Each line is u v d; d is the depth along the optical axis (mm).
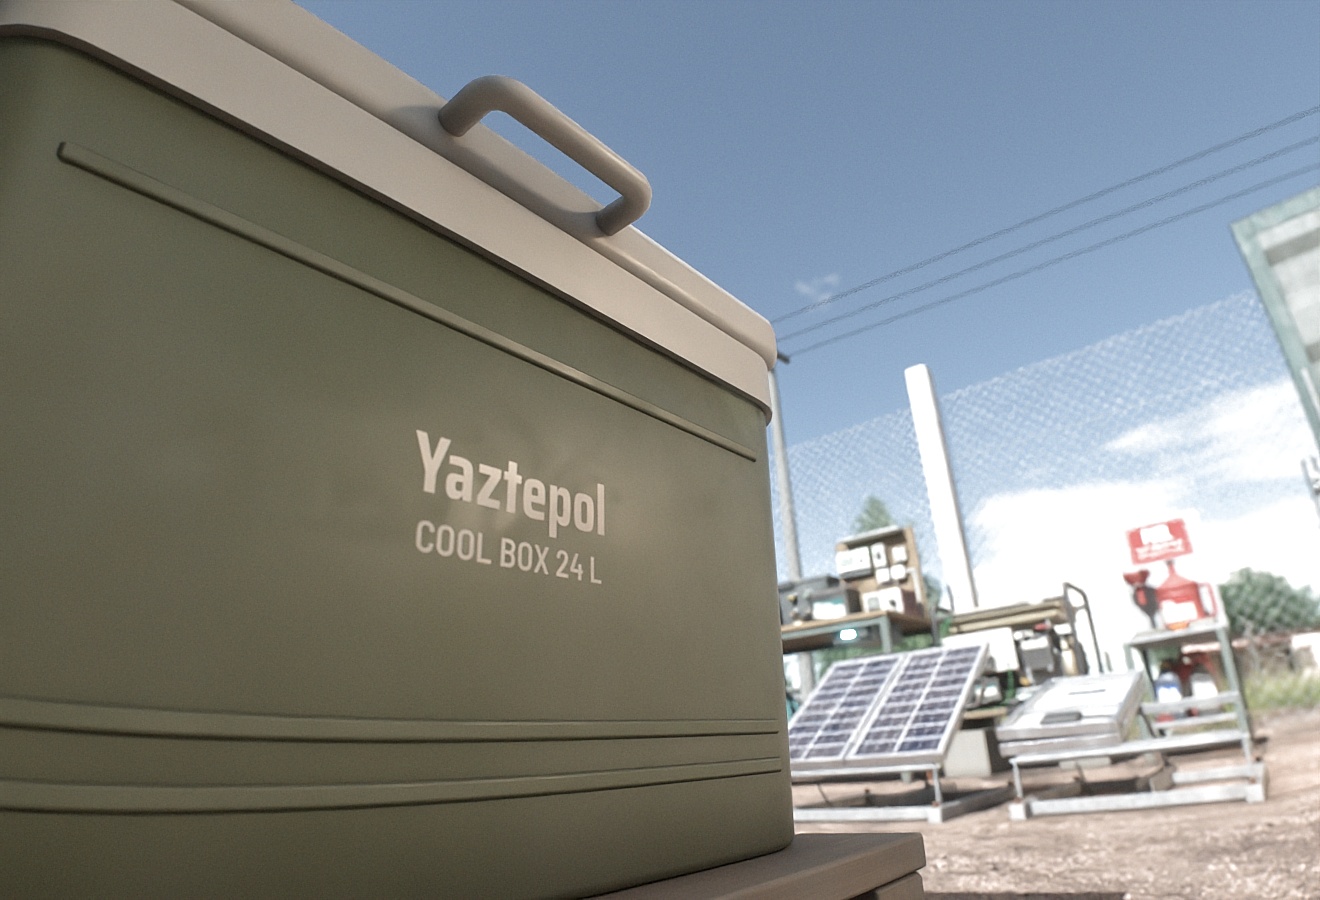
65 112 202
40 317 187
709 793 349
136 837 174
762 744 392
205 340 224
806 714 2065
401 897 224
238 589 213
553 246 359
